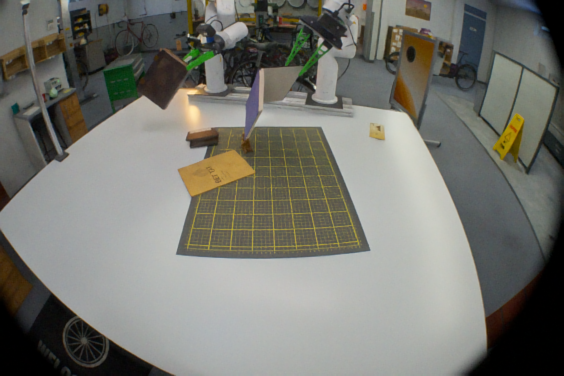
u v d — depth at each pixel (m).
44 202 0.571
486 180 1.760
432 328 0.302
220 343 0.328
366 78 4.384
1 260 0.638
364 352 0.297
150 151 0.843
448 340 0.264
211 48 0.846
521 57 3.390
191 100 1.257
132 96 2.440
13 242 0.403
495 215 1.368
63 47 1.745
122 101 2.432
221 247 0.513
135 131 0.974
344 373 0.267
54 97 1.531
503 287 0.814
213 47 0.834
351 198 0.643
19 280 0.740
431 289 0.382
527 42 2.975
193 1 7.448
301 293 0.420
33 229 0.470
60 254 0.430
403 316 0.345
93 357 0.631
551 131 2.057
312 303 0.400
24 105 1.490
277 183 0.702
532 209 1.283
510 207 1.395
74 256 0.437
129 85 2.364
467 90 4.370
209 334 0.342
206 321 0.364
